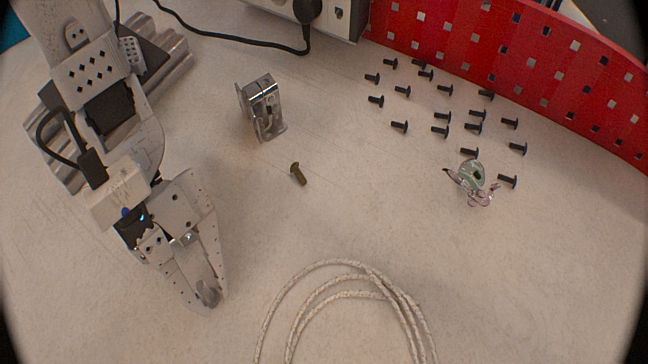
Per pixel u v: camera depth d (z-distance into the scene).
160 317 0.280
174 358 0.263
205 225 0.261
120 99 0.221
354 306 0.284
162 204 0.230
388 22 0.429
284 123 0.388
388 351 0.265
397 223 0.323
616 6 0.602
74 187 0.340
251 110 0.348
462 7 0.363
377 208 0.332
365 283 0.294
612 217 0.318
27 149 0.381
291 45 0.466
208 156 0.369
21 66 0.476
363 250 0.310
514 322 0.271
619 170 0.349
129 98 0.233
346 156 0.366
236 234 0.320
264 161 0.364
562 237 0.310
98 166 0.169
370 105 0.405
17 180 0.356
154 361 0.261
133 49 0.377
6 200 0.341
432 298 0.286
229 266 0.304
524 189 0.340
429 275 0.296
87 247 0.313
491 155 0.363
